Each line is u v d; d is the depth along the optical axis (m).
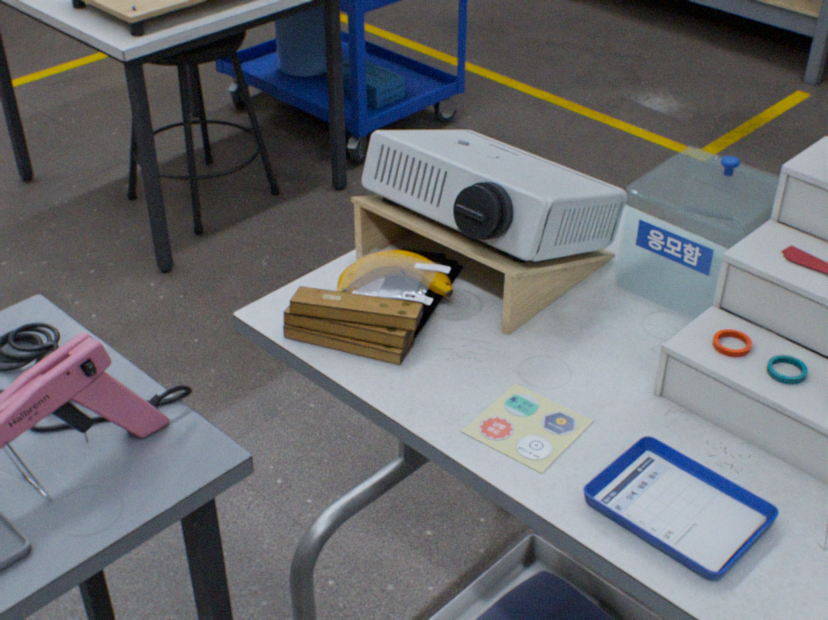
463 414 1.272
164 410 1.239
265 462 2.231
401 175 1.444
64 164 3.242
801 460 1.198
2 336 1.313
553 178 1.442
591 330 1.409
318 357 1.354
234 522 2.096
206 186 3.149
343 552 2.040
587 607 1.911
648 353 1.372
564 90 3.724
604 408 1.285
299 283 1.485
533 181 1.394
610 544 1.113
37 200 3.069
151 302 2.679
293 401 2.387
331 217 3.020
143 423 1.187
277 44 3.504
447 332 1.400
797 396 1.192
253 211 3.040
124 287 2.730
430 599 1.954
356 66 3.052
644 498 1.158
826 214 1.297
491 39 4.083
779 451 1.214
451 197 1.400
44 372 1.087
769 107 3.642
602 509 1.136
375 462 2.236
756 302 1.286
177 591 1.959
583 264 1.483
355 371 1.333
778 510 1.129
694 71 3.873
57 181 3.159
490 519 2.114
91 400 1.121
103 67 3.818
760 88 3.765
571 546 1.127
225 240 2.915
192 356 2.509
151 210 2.675
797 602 1.057
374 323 1.341
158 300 2.687
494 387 1.313
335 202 3.087
